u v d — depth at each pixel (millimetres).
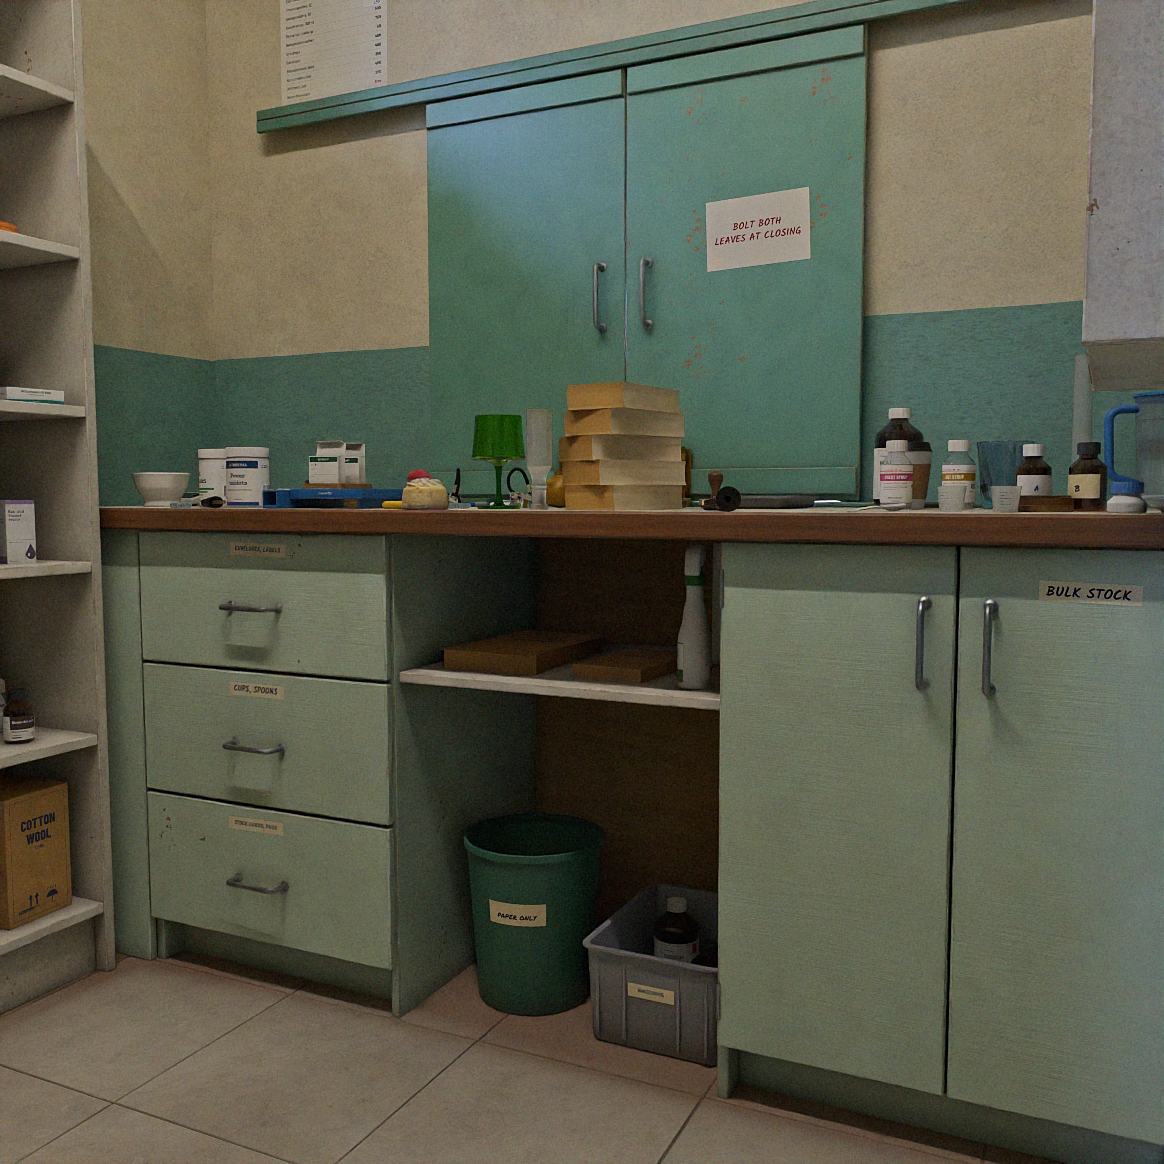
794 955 1599
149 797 2150
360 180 2489
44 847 2047
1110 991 1417
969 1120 1574
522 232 2280
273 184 2597
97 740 2097
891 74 1976
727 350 2107
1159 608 1362
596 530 1655
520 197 2276
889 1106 1624
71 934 2089
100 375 2408
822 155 2003
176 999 2019
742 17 2033
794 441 2063
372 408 2519
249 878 2051
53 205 2047
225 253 2675
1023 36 1878
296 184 2568
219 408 2718
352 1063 1791
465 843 1988
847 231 1994
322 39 2505
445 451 2399
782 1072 1693
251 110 2610
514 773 2295
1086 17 1835
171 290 2581
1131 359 1010
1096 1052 1430
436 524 1779
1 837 1972
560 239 2243
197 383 2664
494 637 2097
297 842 1994
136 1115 1643
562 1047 1842
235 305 2673
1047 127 1872
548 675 1868
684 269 2133
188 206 2620
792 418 2062
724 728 1621
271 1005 1997
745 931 1629
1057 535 1378
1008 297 1917
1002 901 1467
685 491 2145
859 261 1988
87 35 2350
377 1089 1713
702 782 2218
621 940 1980
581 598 2307
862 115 1968
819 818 1568
